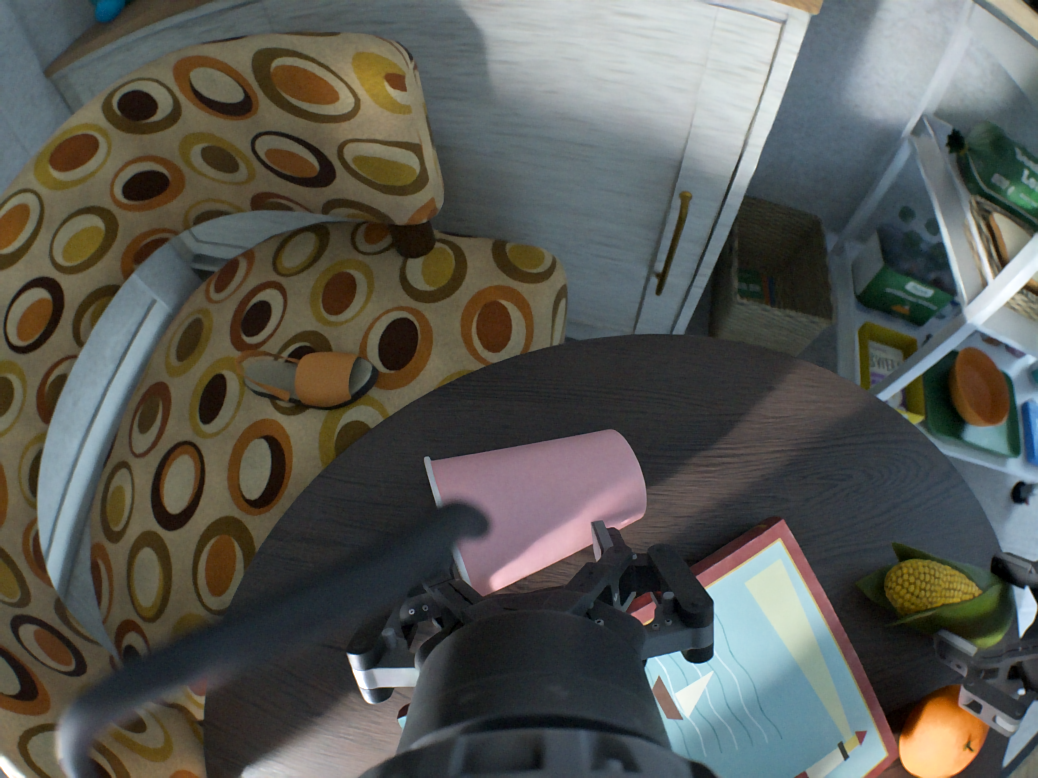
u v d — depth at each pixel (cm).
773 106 38.0
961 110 53.6
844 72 60.3
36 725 12.4
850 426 33.0
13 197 28.9
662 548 20.1
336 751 24.6
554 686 9.7
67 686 19.3
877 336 79.2
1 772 15.8
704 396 34.5
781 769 20.1
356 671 15.2
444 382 49.5
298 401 46.7
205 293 56.9
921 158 55.5
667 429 33.6
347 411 47.7
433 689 10.6
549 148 53.1
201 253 104.1
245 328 53.0
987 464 68.8
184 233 96.7
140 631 38.0
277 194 48.5
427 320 52.5
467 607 16.7
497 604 16.6
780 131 76.3
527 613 12.8
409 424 34.3
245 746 24.1
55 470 74.7
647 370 35.6
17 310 33.8
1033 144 48.3
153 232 49.3
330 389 45.3
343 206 48.2
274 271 56.8
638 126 46.9
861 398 34.0
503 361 36.2
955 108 54.1
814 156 78.0
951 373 71.0
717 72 37.6
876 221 84.7
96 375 85.1
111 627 38.1
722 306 89.3
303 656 27.3
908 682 24.3
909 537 29.0
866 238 89.8
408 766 7.1
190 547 41.7
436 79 47.4
